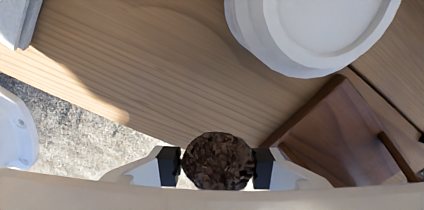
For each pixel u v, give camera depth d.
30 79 0.149
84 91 0.157
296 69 0.089
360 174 0.208
